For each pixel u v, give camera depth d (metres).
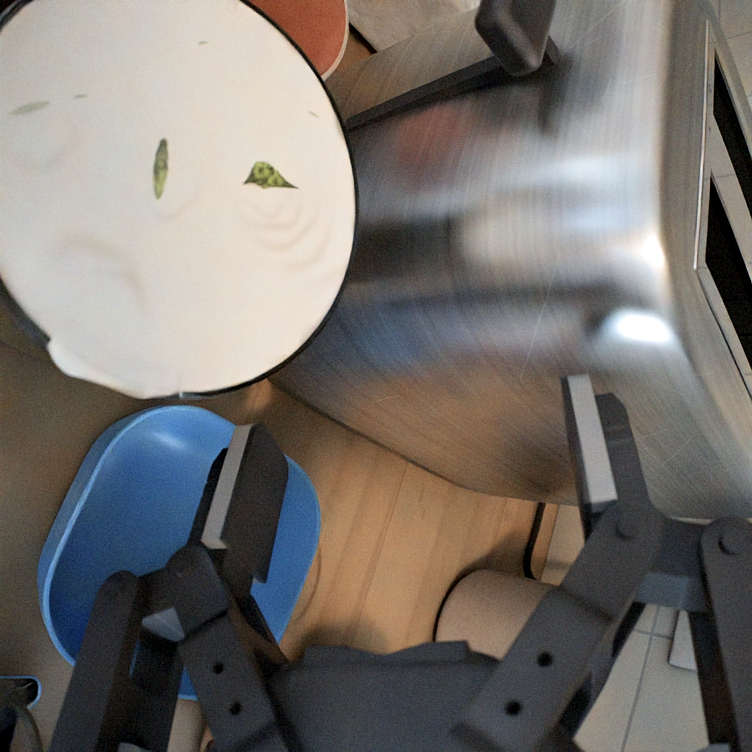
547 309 0.147
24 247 0.088
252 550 0.139
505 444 0.233
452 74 0.177
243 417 0.264
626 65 0.141
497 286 0.152
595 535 0.103
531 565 0.441
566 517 0.460
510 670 0.086
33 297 0.090
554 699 0.080
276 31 0.124
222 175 0.114
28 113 0.087
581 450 0.119
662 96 0.136
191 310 0.110
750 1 0.548
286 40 0.126
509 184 0.147
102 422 0.218
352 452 0.311
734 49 0.537
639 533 0.099
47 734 0.194
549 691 0.082
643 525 0.100
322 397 0.255
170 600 0.124
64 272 0.093
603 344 0.146
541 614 0.091
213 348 0.114
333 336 0.204
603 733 0.363
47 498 0.201
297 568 0.235
